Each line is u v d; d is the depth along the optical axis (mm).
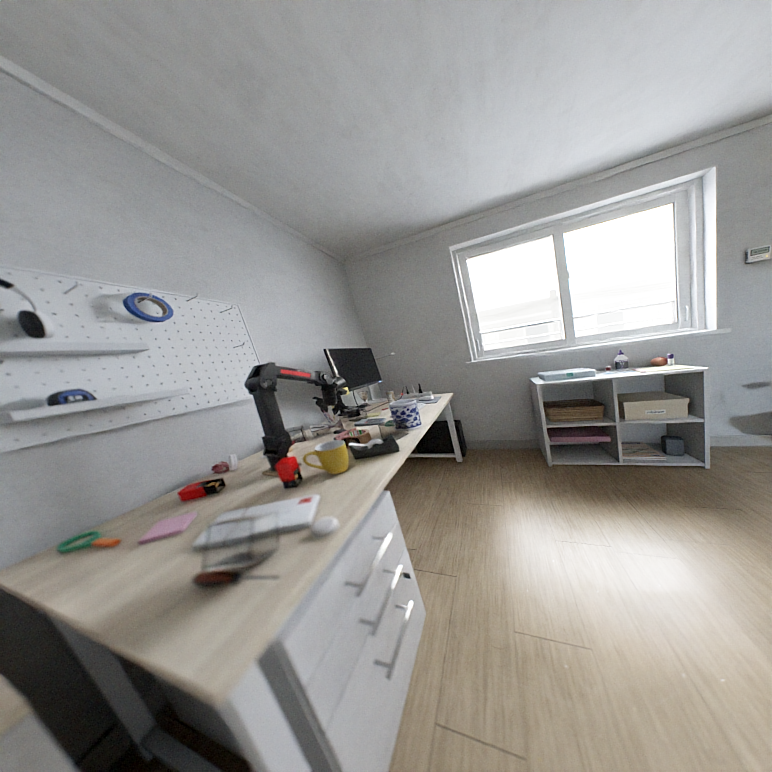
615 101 1032
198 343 946
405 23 695
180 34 651
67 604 398
